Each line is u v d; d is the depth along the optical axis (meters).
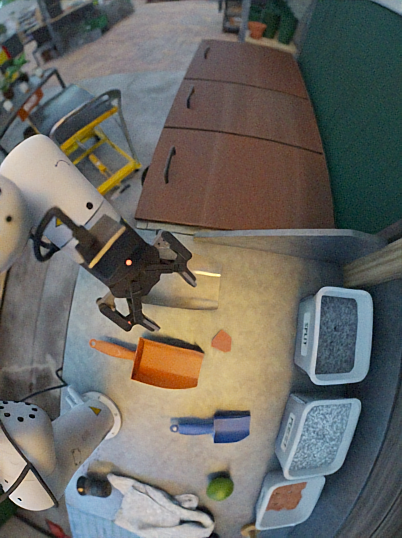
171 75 1.988
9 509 0.615
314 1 0.441
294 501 0.311
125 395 0.419
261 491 0.339
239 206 0.553
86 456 0.248
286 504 0.312
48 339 1.284
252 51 0.813
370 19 0.210
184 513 0.299
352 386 0.389
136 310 0.274
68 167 0.170
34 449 0.142
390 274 0.316
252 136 0.623
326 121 0.657
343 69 0.460
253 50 0.818
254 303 0.470
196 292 0.475
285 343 0.448
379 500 0.145
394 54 0.209
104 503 0.327
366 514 0.144
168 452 0.384
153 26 2.649
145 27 2.648
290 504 0.310
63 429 0.249
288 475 0.276
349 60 0.408
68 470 0.191
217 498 0.299
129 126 1.744
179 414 0.410
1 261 0.100
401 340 0.283
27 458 0.130
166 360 0.438
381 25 0.187
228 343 0.439
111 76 2.037
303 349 0.395
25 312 1.326
